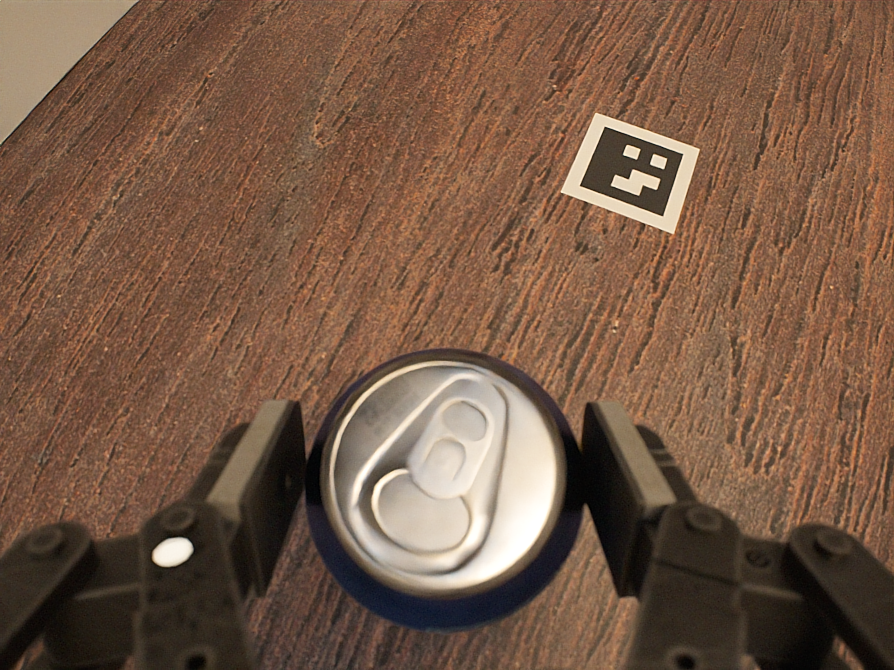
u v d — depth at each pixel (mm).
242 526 91
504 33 328
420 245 270
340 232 273
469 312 255
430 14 335
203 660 57
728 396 239
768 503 220
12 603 65
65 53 315
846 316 253
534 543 105
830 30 334
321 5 341
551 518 107
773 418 234
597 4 339
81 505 222
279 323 254
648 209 277
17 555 73
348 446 113
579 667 199
